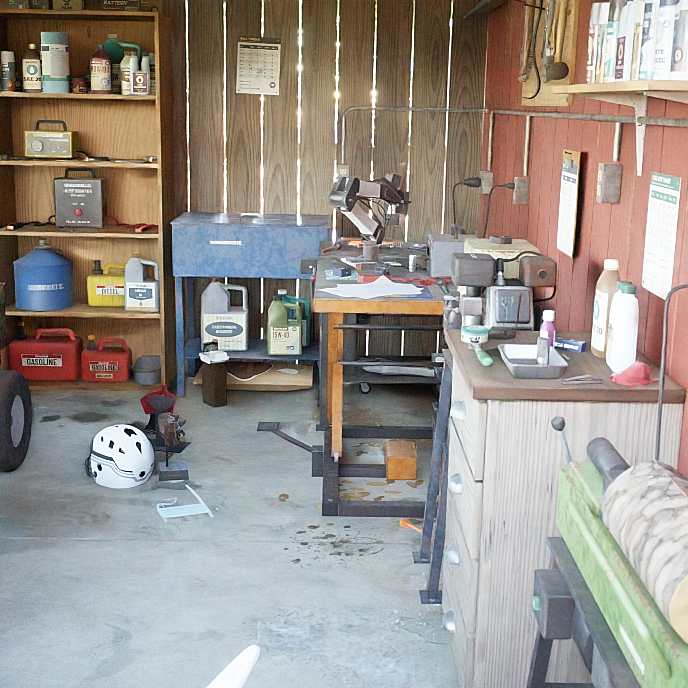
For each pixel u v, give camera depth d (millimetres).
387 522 3698
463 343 2637
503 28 4796
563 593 1932
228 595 3128
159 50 4917
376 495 3950
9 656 2762
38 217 5449
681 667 1370
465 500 2484
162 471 4045
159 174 5036
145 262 5222
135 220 5458
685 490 1573
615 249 2835
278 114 5350
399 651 2829
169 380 5406
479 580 2377
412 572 3308
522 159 4260
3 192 5227
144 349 5615
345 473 4130
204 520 3681
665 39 2051
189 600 3092
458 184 5089
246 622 2969
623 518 1610
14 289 5437
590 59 2624
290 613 3026
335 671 2723
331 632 2923
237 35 5260
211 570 3292
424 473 4196
